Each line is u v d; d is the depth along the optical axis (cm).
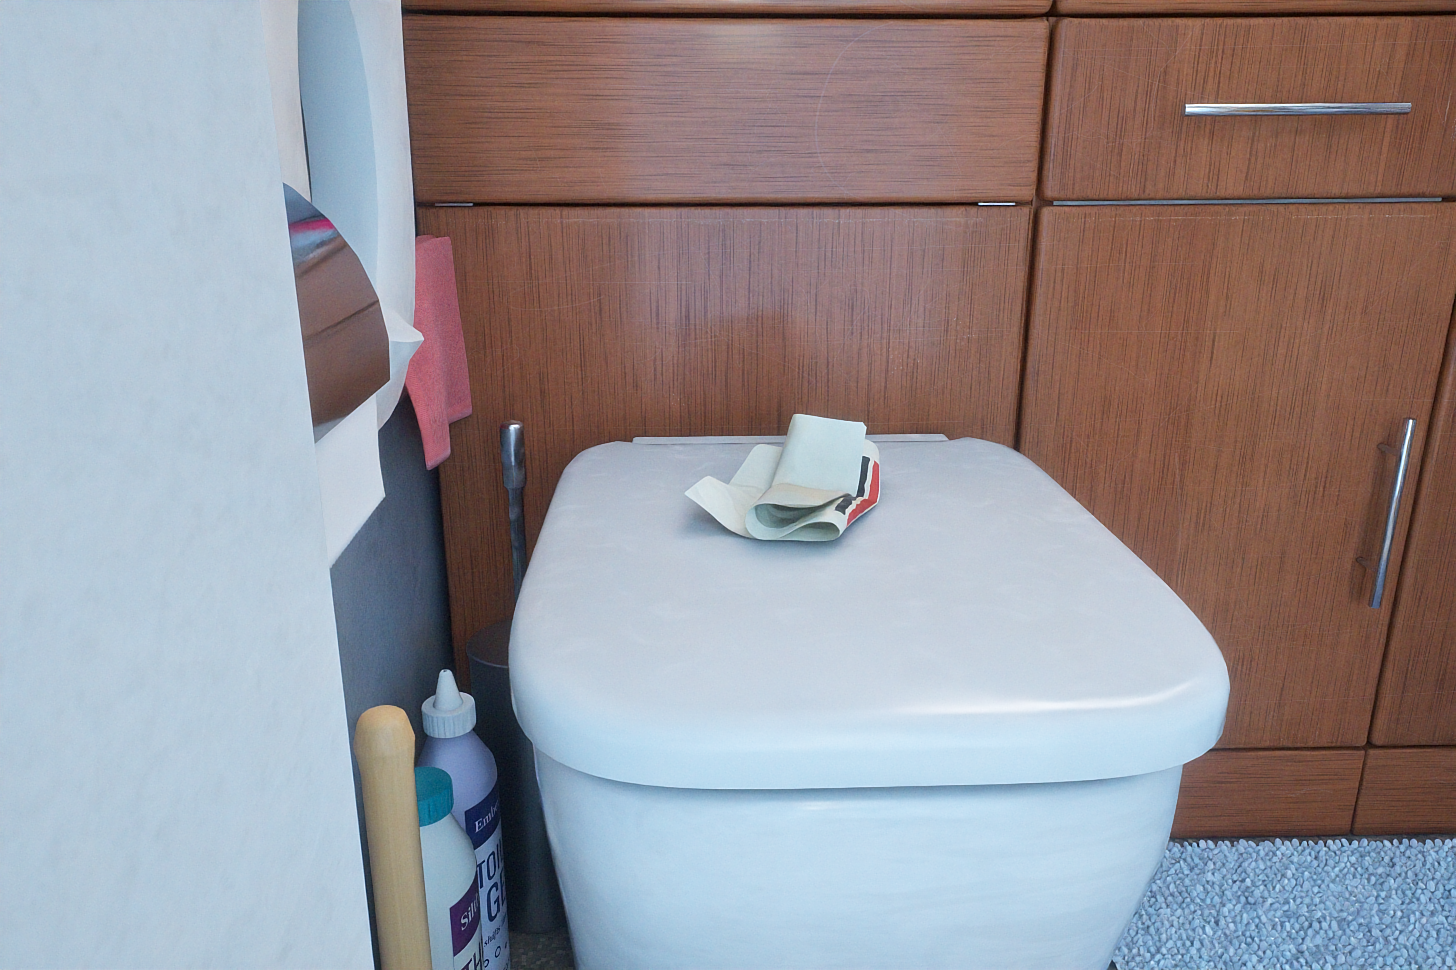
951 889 49.1
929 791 48.0
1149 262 92.0
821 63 86.1
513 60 85.0
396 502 84.6
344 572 71.5
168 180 15.9
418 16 84.0
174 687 16.2
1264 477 98.3
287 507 19.8
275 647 19.4
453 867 69.9
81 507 14.0
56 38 13.5
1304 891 99.9
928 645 51.7
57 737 13.6
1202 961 90.8
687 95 86.4
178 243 16.2
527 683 49.7
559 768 51.2
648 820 48.4
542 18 84.4
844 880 48.7
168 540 16.0
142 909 15.5
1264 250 92.2
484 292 90.6
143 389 15.3
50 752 13.5
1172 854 104.9
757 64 85.9
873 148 88.2
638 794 48.4
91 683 14.3
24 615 13.0
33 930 13.3
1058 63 87.0
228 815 17.9
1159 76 87.6
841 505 65.4
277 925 19.7
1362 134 89.7
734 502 67.6
